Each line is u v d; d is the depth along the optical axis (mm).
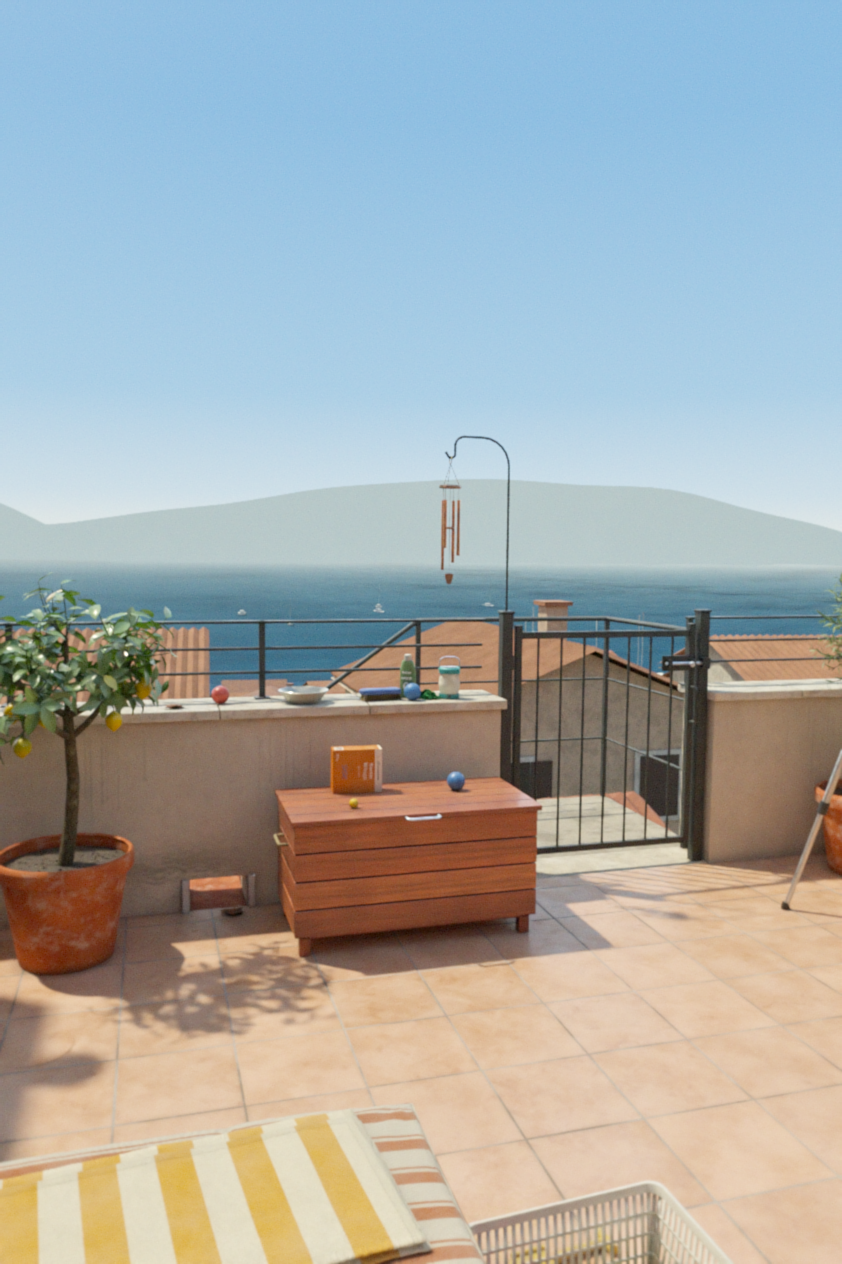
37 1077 2547
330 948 3400
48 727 2886
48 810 3562
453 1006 2974
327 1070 2598
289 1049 2705
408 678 4019
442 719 3973
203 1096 2467
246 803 3770
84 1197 1486
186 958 3303
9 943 3413
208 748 3710
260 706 3774
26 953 3160
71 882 3082
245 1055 2671
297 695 3786
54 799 3564
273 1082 2536
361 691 3918
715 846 4401
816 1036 2812
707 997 3054
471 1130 2334
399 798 3575
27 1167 1590
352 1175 1551
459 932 3557
